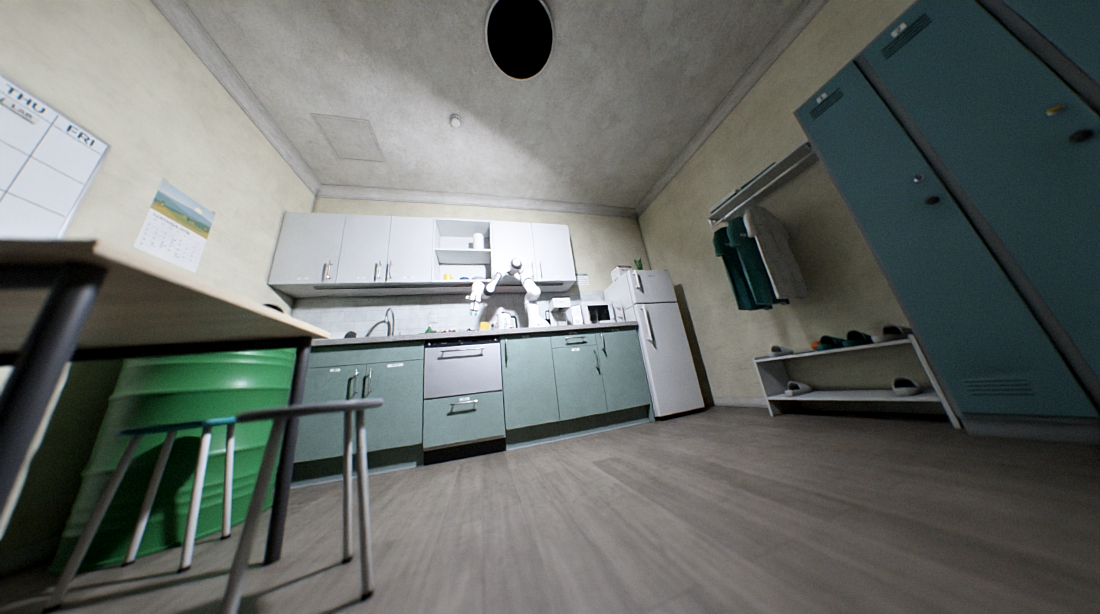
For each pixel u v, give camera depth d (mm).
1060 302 761
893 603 389
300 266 2059
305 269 2063
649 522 728
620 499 895
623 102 2182
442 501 1075
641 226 3655
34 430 337
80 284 387
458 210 2990
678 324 2535
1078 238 731
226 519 936
